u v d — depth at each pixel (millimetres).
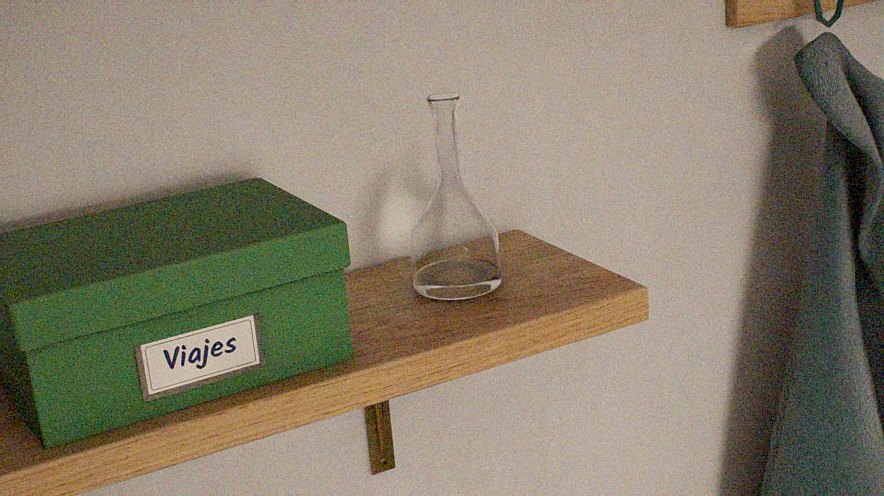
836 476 1211
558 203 1147
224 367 846
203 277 818
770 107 1238
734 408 1322
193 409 838
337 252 861
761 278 1292
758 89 1225
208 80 963
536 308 954
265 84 986
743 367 1312
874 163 1120
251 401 843
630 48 1141
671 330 1252
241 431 842
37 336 774
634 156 1175
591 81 1130
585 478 1248
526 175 1123
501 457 1192
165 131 958
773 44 1219
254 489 1074
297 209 895
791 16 1197
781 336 1327
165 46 941
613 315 968
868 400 1194
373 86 1030
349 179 1041
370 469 1125
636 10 1133
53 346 785
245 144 991
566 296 972
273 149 1003
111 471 806
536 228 1143
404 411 1126
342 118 1024
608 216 1178
